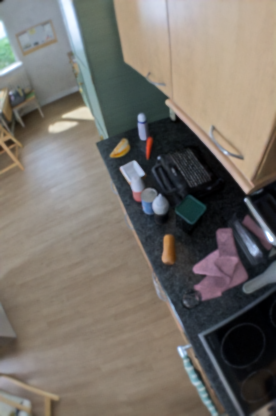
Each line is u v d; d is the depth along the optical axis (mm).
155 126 1390
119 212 2152
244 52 310
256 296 805
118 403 1246
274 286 811
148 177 1178
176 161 1067
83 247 2003
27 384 1321
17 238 2125
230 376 641
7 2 1574
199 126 650
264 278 833
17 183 2538
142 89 1219
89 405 1237
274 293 791
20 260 1990
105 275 1849
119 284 1797
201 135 633
